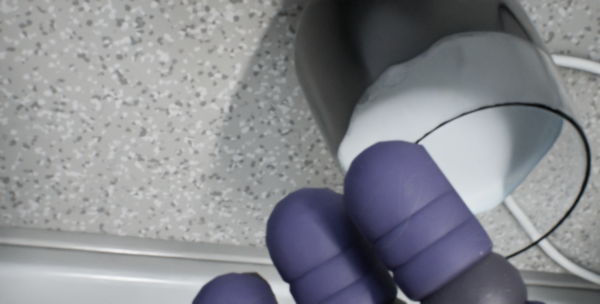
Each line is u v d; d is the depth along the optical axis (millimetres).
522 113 315
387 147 123
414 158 121
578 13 392
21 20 342
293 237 133
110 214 412
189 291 470
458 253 117
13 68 354
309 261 132
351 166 125
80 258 456
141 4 348
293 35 370
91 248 465
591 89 422
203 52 367
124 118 380
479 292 116
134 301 466
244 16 360
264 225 436
